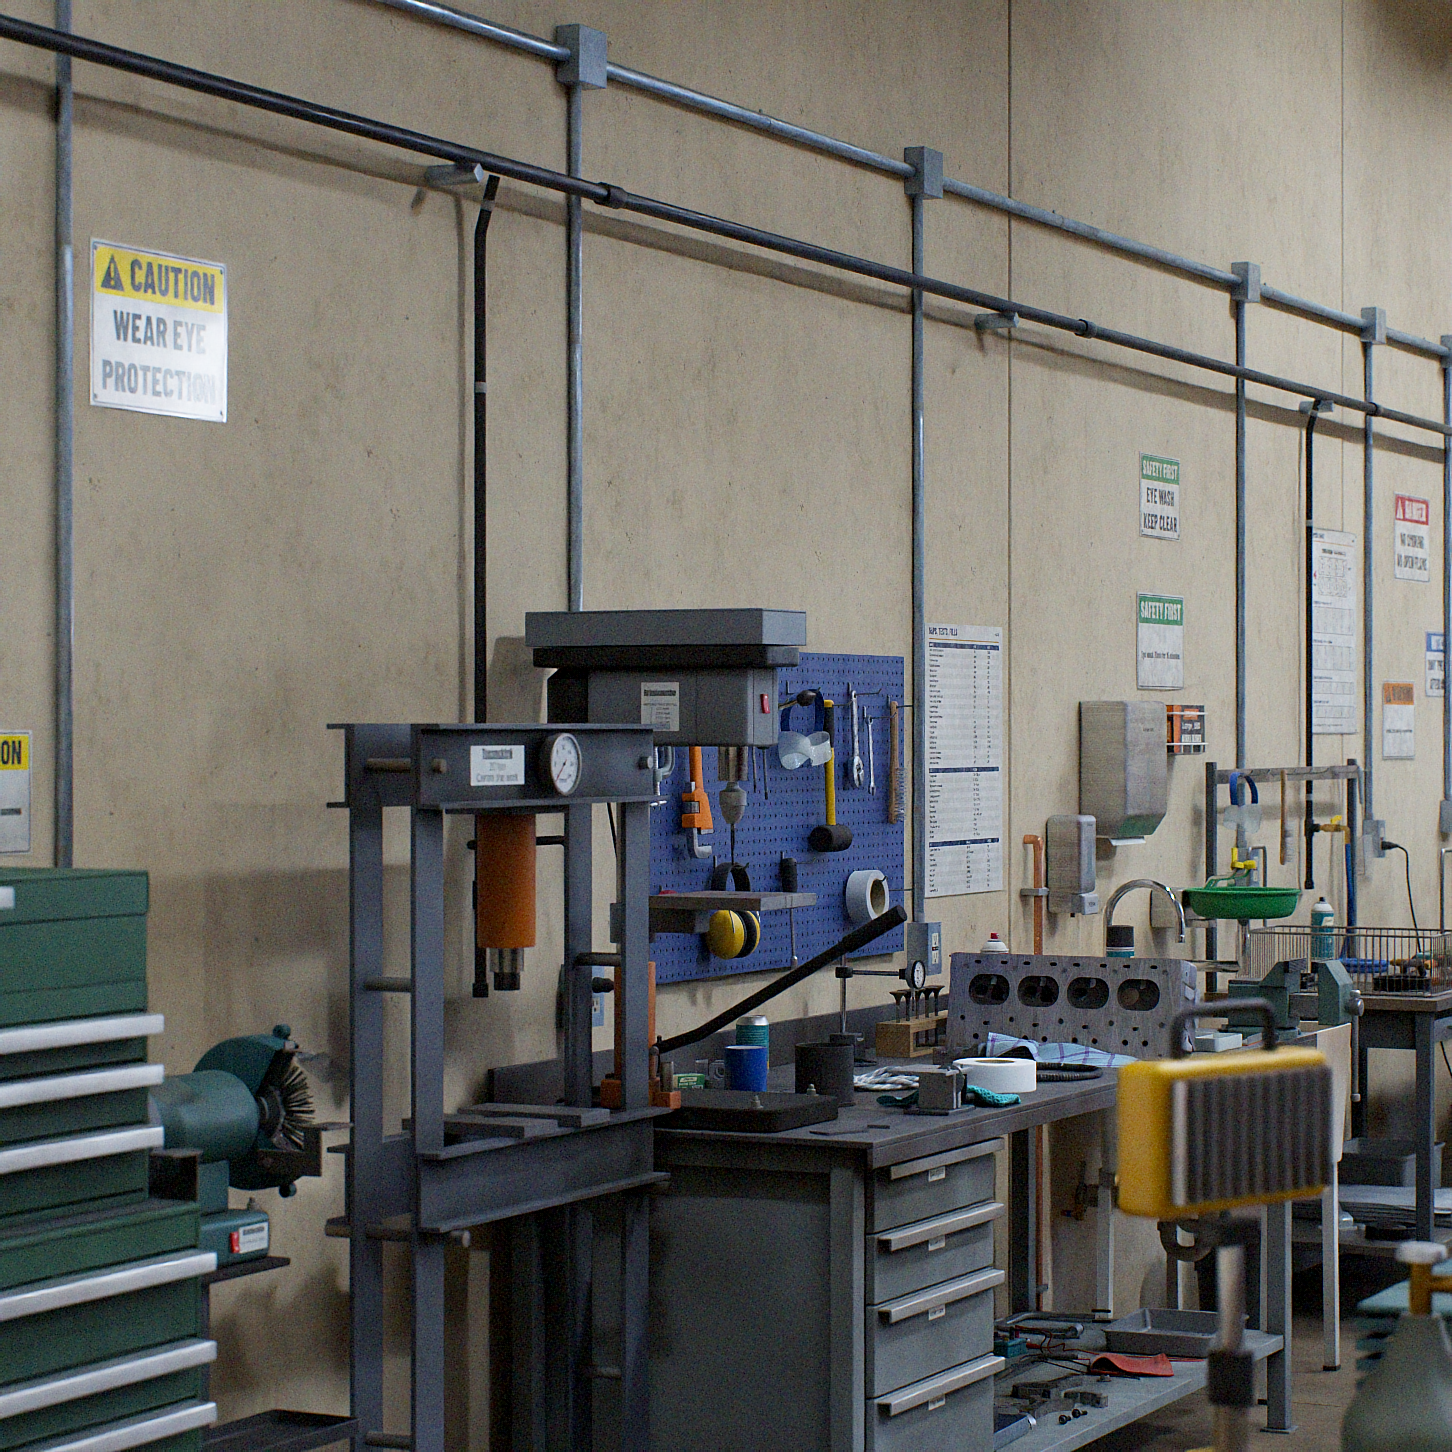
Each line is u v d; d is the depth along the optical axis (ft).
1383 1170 33.623
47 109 17.152
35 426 17.072
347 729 17.896
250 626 18.664
